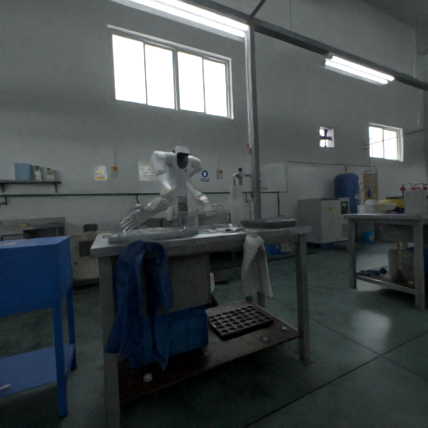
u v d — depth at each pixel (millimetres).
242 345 1380
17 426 1115
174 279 1146
